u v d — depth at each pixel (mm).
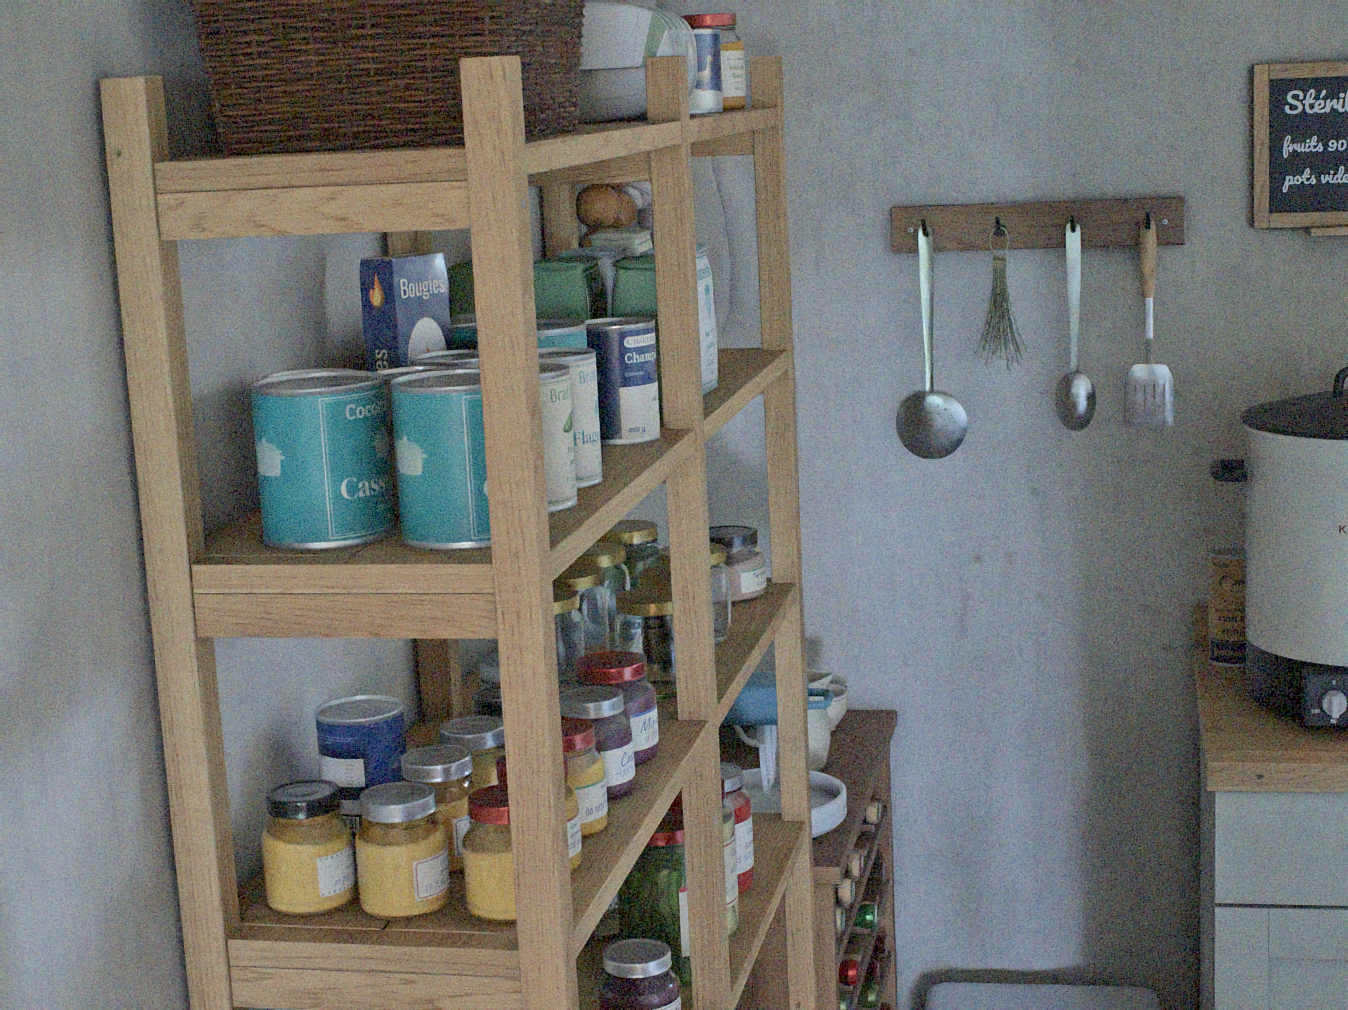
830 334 3415
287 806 1671
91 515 1522
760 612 2566
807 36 3330
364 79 1565
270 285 1842
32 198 1442
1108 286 3316
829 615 3506
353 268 2039
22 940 1420
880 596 3483
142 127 1525
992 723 3488
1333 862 2836
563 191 2667
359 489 1621
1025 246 3304
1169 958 3507
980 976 3577
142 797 1596
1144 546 3384
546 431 1701
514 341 1503
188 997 1669
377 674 2095
